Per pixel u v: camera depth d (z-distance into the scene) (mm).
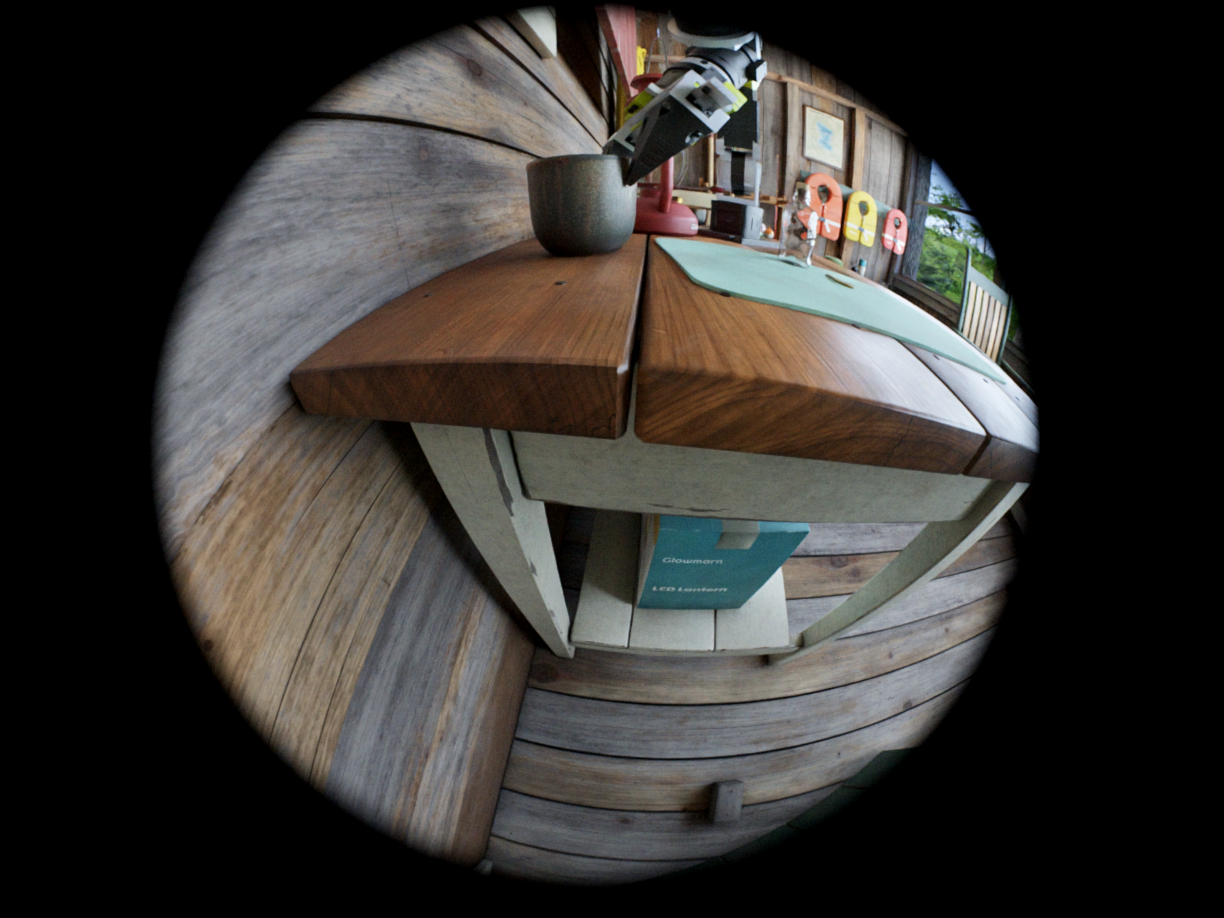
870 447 78
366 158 108
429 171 171
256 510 95
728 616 500
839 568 725
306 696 95
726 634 474
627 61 356
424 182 171
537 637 661
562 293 130
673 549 373
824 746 359
